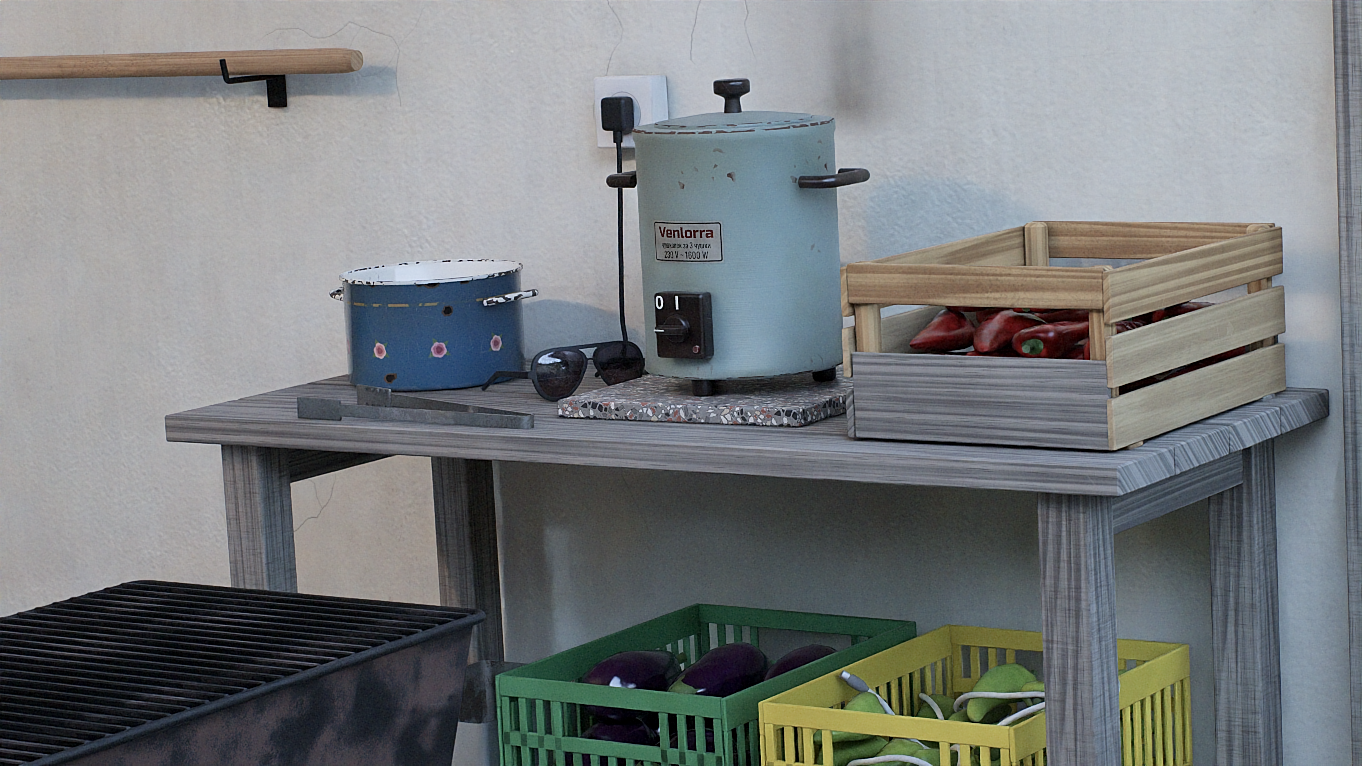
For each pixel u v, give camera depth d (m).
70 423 4.718
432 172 4.307
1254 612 3.645
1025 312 3.507
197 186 4.526
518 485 4.304
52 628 2.486
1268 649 3.668
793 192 3.658
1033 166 3.837
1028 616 3.925
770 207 3.649
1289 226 3.677
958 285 3.378
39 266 4.707
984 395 3.380
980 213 3.883
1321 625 3.724
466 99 4.260
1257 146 3.684
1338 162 3.518
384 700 2.381
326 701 2.325
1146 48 3.739
